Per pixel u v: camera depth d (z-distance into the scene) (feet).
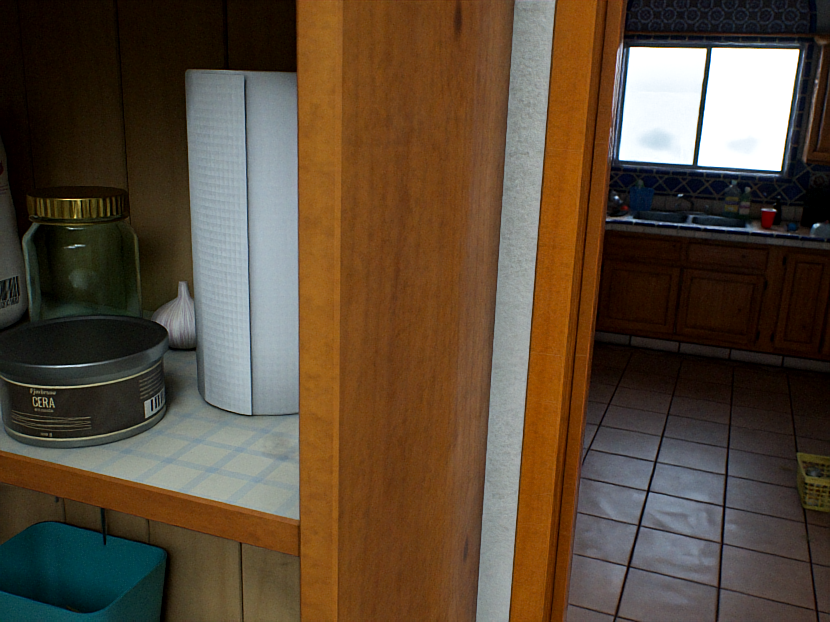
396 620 1.732
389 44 1.314
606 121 2.148
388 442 1.546
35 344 1.704
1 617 2.552
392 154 1.384
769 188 19.485
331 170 1.203
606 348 19.391
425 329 1.669
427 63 1.486
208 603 2.805
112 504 1.543
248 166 1.672
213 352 1.816
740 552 11.049
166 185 2.447
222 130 1.658
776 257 17.921
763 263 17.981
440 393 1.826
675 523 11.723
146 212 2.496
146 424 1.725
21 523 3.034
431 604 1.978
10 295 2.310
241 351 1.772
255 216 1.700
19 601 2.492
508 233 2.158
